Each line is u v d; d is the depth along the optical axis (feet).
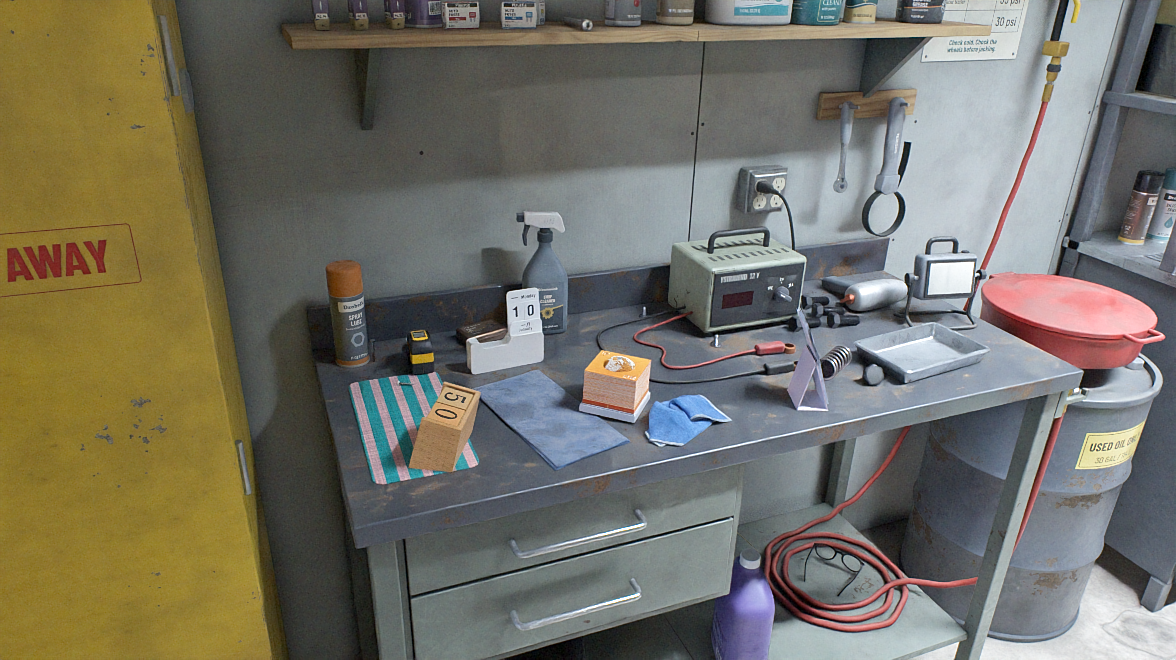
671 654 6.261
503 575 4.429
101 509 3.719
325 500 6.065
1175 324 7.065
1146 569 7.620
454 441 4.176
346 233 5.332
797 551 7.316
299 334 5.486
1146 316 6.434
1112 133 7.316
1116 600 7.733
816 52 6.087
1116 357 6.289
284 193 5.090
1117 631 7.378
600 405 4.772
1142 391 6.468
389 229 5.427
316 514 6.084
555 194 5.767
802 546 7.354
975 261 5.907
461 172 5.453
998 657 7.074
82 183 3.173
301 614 6.391
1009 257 7.743
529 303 5.286
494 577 4.413
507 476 4.249
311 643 6.537
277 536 6.037
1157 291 7.169
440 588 4.329
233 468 3.876
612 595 4.787
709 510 4.803
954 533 7.186
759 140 6.209
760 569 5.902
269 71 4.787
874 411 4.932
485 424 4.702
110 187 3.214
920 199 7.042
